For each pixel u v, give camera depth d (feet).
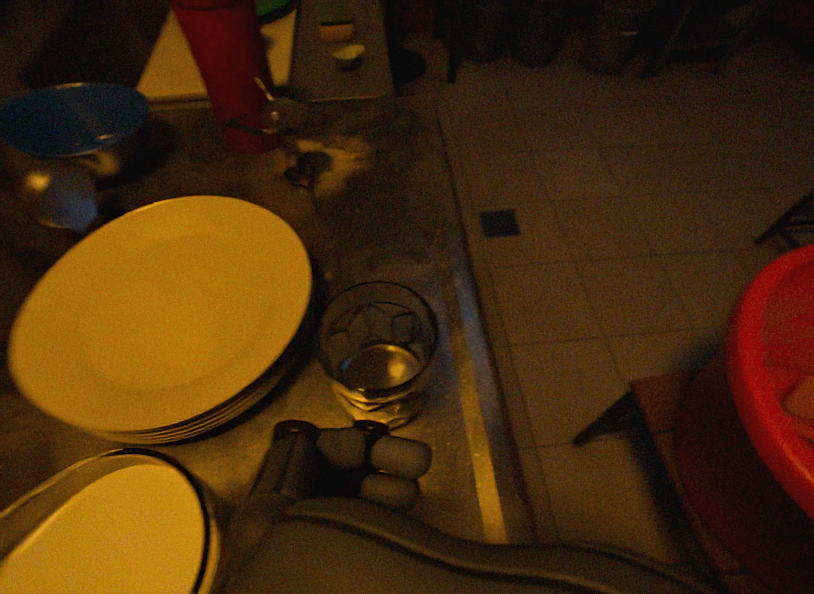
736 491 2.027
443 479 1.056
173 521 0.642
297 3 2.480
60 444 1.084
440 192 1.619
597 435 4.065
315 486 0.400
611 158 6.363
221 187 1.623
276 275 1.234
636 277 5.127
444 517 1.009
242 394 1.034
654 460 3.940
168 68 2.032
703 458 2.257
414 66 7.533
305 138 1.797
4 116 1.530
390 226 1.527
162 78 1.981
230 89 1.491
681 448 2.519
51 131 1.630
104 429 0.938
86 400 0.995
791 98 7.312
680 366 4.480
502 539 0.979
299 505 0.248
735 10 7.870
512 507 1.018
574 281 5.077
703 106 7.225
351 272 1.408
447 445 1.101
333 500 0.247
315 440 0.376
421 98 1.963
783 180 6.173
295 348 1.127
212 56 1.392
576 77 7.627
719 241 5.481
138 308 1.175
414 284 1.385
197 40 1.355
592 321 4.771
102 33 2.588
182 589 0.595
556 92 7.331
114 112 1.716
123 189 1.612
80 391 1.012
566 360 4.497
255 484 0.311
